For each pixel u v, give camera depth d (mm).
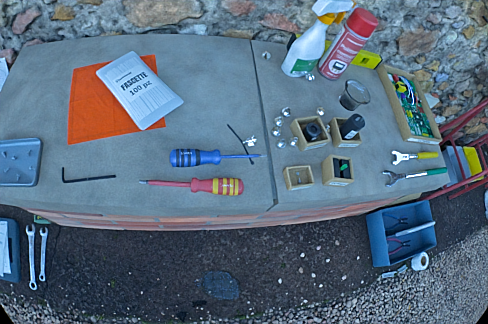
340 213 870
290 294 819
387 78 640
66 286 632
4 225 607
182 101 460
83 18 469
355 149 526
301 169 466
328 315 801
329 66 570
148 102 433
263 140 482
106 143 405
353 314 820
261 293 801
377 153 539
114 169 390
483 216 1265
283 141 469
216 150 426
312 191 458
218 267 814
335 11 414
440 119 1153
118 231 782
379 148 547
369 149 537
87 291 653
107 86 437
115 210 394
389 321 819
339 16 450
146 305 693
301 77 582
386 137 570
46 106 401
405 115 608
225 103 498
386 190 501
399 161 535
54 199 339
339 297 852
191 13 519
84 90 437
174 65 512
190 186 398
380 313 840
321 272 881
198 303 744
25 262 609
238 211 457
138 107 426
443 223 1128
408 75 696
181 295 741
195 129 458
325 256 912
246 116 495
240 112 496
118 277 711
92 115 419
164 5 487
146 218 596
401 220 1044
